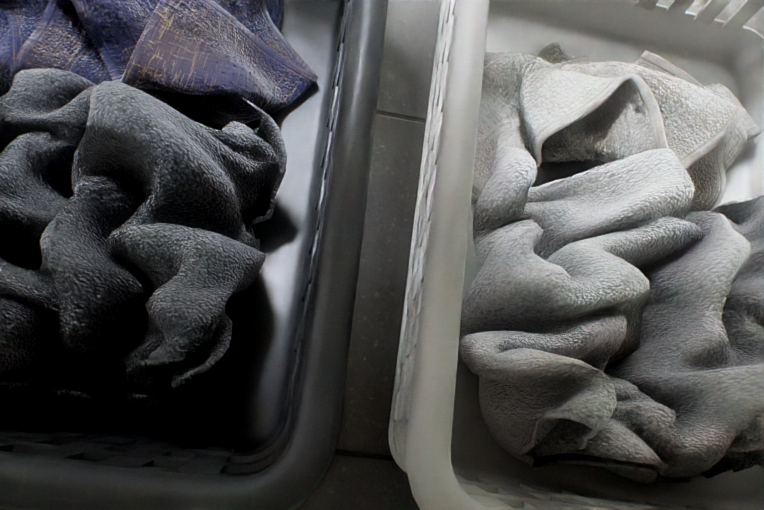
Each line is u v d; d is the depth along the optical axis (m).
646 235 0.404
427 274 0.237
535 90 0.486
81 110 0.407
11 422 0.410
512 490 0.361
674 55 0.628
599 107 0.505
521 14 0.609
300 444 0.204
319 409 0.207
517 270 0.381
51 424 0.417
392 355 0.480
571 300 0.370
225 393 0.446
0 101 0.407
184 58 0.456
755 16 0.675
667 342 0.417
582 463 0.383
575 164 0.563
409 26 0.592
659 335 0.436
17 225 0.378
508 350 0.373
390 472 0.451
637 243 0.406
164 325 0.332
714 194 0.541
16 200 0.392
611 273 0.368
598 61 0.609
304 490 0.200
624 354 0.453
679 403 0.401
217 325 0.356
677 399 0.402
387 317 0.490
